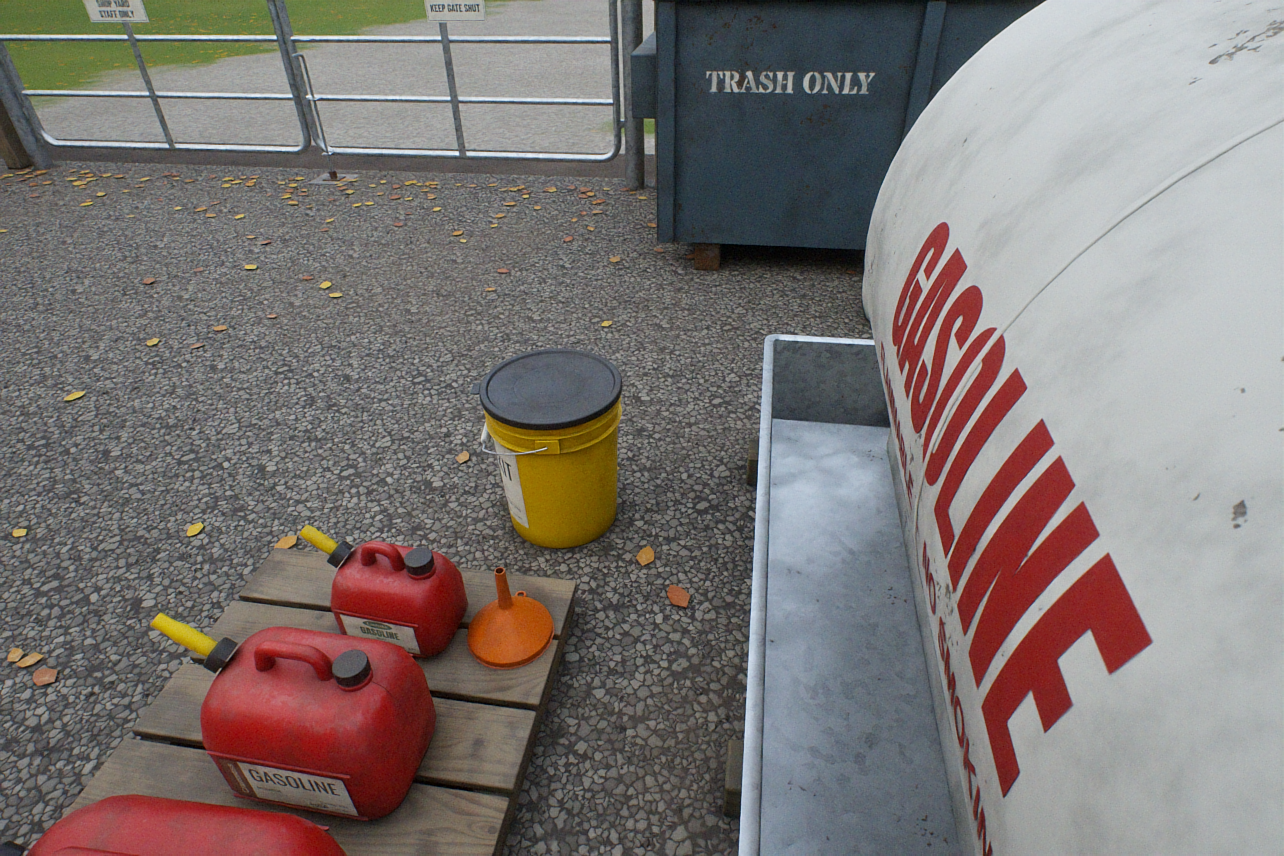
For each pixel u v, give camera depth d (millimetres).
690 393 2255
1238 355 474
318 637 1130
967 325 810
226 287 2960
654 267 3044
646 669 1445
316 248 3284
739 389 2269
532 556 1703
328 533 1777
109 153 4680
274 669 1082
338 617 1335
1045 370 639
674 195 2822
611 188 3905
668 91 2588
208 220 3611
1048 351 647
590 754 1302
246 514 1840
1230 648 385
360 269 3083
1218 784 362
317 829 892
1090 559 501
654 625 1533
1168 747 395
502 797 1148
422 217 3591
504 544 1737
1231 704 372
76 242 3398
